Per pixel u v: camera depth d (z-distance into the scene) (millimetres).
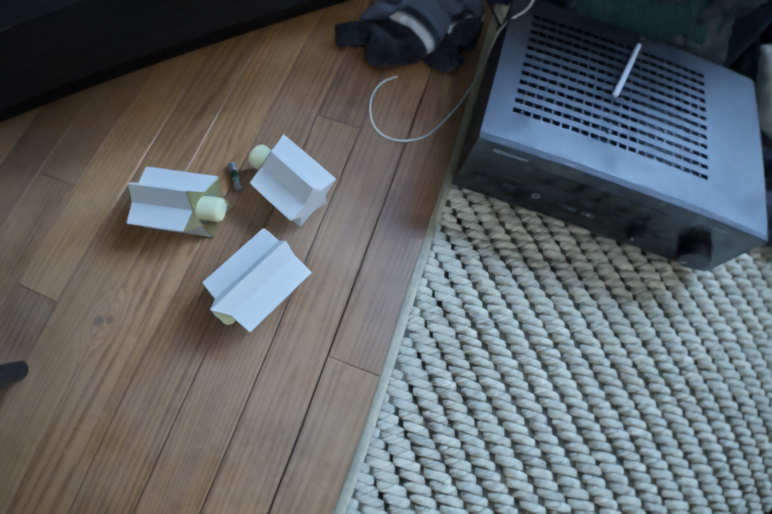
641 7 693
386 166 776
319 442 609
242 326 672
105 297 690
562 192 647
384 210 744
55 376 643
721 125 625
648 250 685
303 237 726
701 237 604
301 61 868
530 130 619
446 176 762
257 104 829
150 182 694
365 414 623
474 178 694
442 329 662
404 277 699
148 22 714
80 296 690
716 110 636
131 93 842
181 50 859
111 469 595
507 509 568
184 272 705
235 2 752
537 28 695
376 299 686
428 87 842
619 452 597
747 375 628
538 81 653
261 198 754
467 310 681
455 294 695
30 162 786
